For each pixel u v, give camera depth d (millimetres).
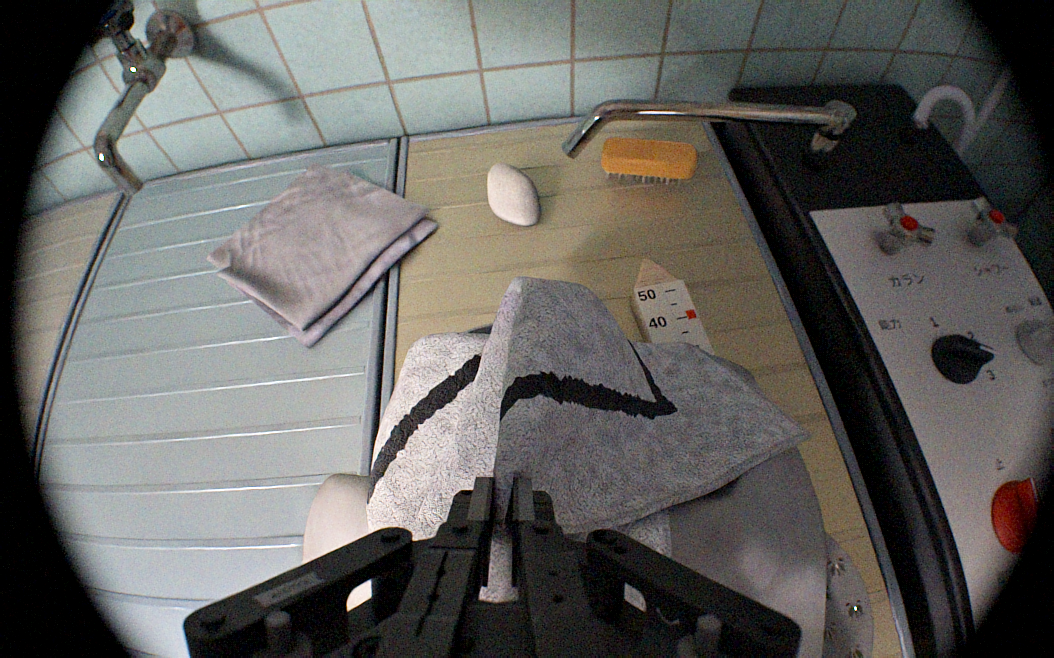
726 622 90
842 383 390
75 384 387
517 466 173
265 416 367
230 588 301
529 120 547
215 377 386
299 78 463
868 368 347
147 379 387
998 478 289
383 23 428
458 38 452
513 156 508
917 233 362
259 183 508
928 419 316
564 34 460
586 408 225
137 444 356
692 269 422
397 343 396
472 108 524
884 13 453
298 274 427
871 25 467
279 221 466
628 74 507
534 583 96
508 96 516
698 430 275
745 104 387
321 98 487
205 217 486
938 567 282
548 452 191
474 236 451
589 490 213
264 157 541
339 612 100
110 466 346
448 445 232
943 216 413
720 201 463
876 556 294
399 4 414
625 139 463
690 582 105
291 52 437
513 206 438
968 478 292
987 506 281
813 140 427
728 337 386
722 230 444
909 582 312
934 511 285
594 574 120
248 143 520
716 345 383
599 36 466
